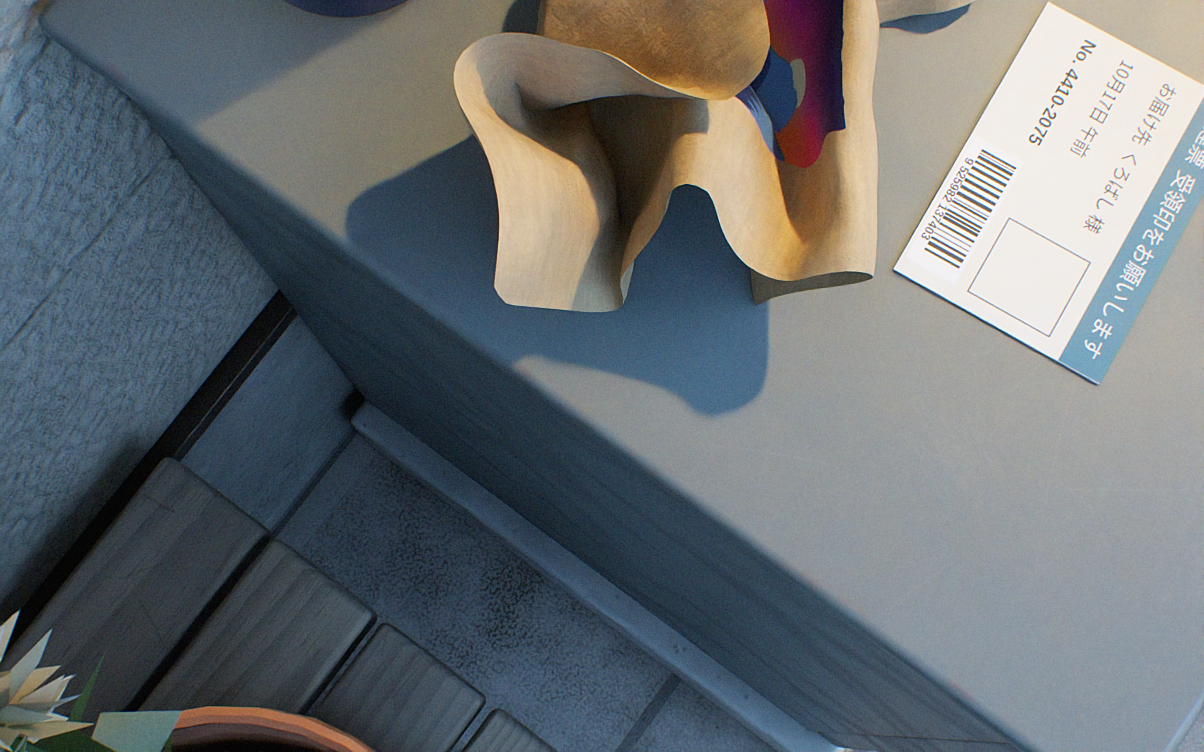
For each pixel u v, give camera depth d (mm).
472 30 524
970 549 492
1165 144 513
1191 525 493
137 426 852
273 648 796
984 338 504
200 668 795
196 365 871
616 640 1213
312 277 714
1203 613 488
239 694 792
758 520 494
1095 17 523
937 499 495
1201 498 494
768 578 589
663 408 500
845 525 493
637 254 478
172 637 798
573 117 510
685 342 504
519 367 503
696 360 503
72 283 685
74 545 883
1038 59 519
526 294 465
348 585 1221
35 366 704
